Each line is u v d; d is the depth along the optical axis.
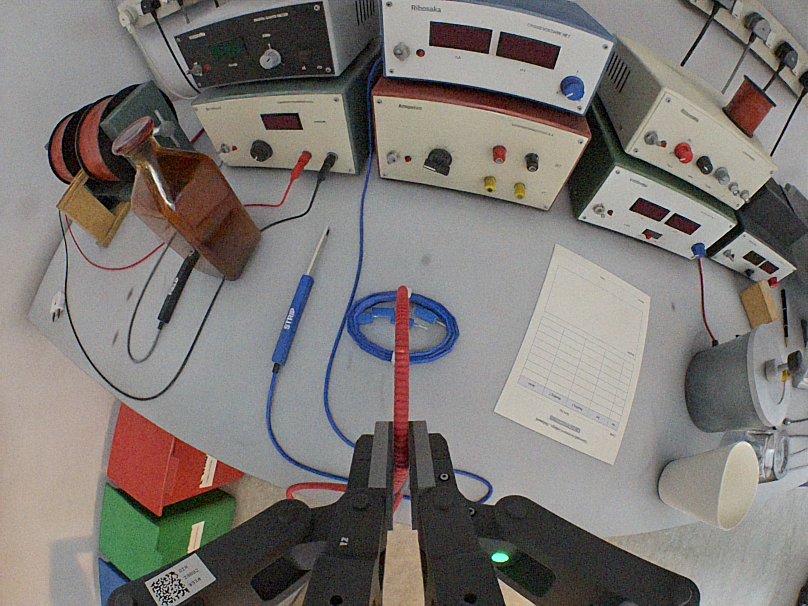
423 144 0.290
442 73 0.222
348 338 0.283
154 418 0.249
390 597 0.714
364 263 0.316
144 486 0.473
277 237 0.334
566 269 0.306
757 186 0.159
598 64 0.164
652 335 0.271
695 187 0.225
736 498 0.118
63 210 0.254
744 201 0.178
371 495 0.069
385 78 0.255
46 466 0.316
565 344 0.272
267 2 0.181
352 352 0.278
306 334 0.286
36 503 0.251
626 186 0.250
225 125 0.304
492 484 0.225
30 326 0.320
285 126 0.296
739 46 0.142
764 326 0.158
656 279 0.299
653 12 0.197
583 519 0.201
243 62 0.232
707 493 0.126
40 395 0.338
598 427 0.236
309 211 0.348
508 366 0.267
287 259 0.321
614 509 0.200
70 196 0.260
